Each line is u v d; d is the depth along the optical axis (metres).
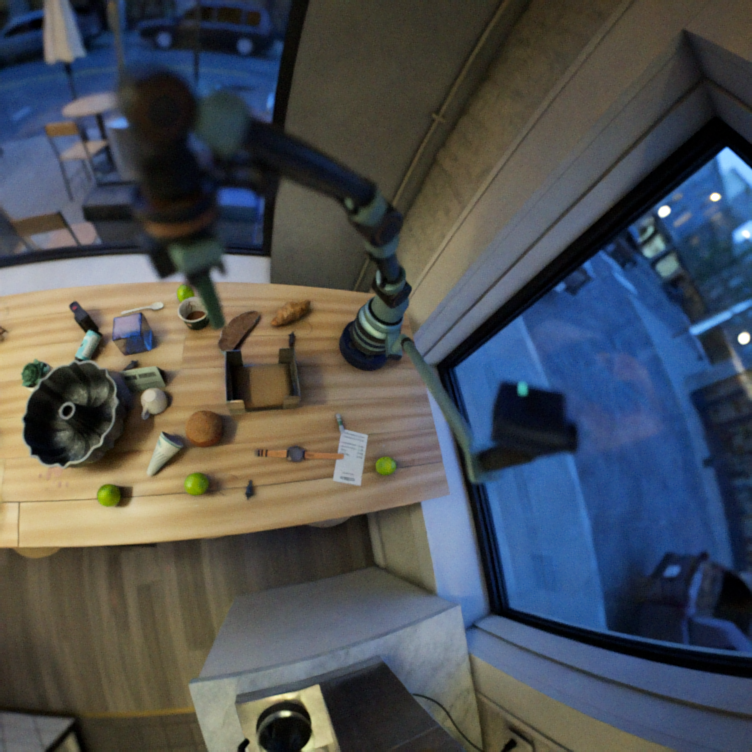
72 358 0.508
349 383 0.808
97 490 0.463
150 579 1.143
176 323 0.656
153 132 0.087
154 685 0.939
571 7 0.229
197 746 0.881
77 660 0.800
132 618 1.028
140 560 1.153
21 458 0.391
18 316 0.449
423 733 0.369
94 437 0.481
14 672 0.574
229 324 0.707
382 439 0.789
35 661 0.672
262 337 0.747
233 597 1.291
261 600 1.196
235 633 0.823
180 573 1.222
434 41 0.435
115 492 0.450
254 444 0.648
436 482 0.812
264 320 0.767
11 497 0.357
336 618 0.920
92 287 0.573
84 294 0.558
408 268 1.115
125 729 0.759
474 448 0.362
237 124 0.116
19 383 0.424
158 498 0.520
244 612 1.038
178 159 0.111
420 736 0.362
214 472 0.590
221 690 0.516
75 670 0.772
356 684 0.557
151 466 0.514
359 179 0.242
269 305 0.790
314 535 1.583
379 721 0.418
